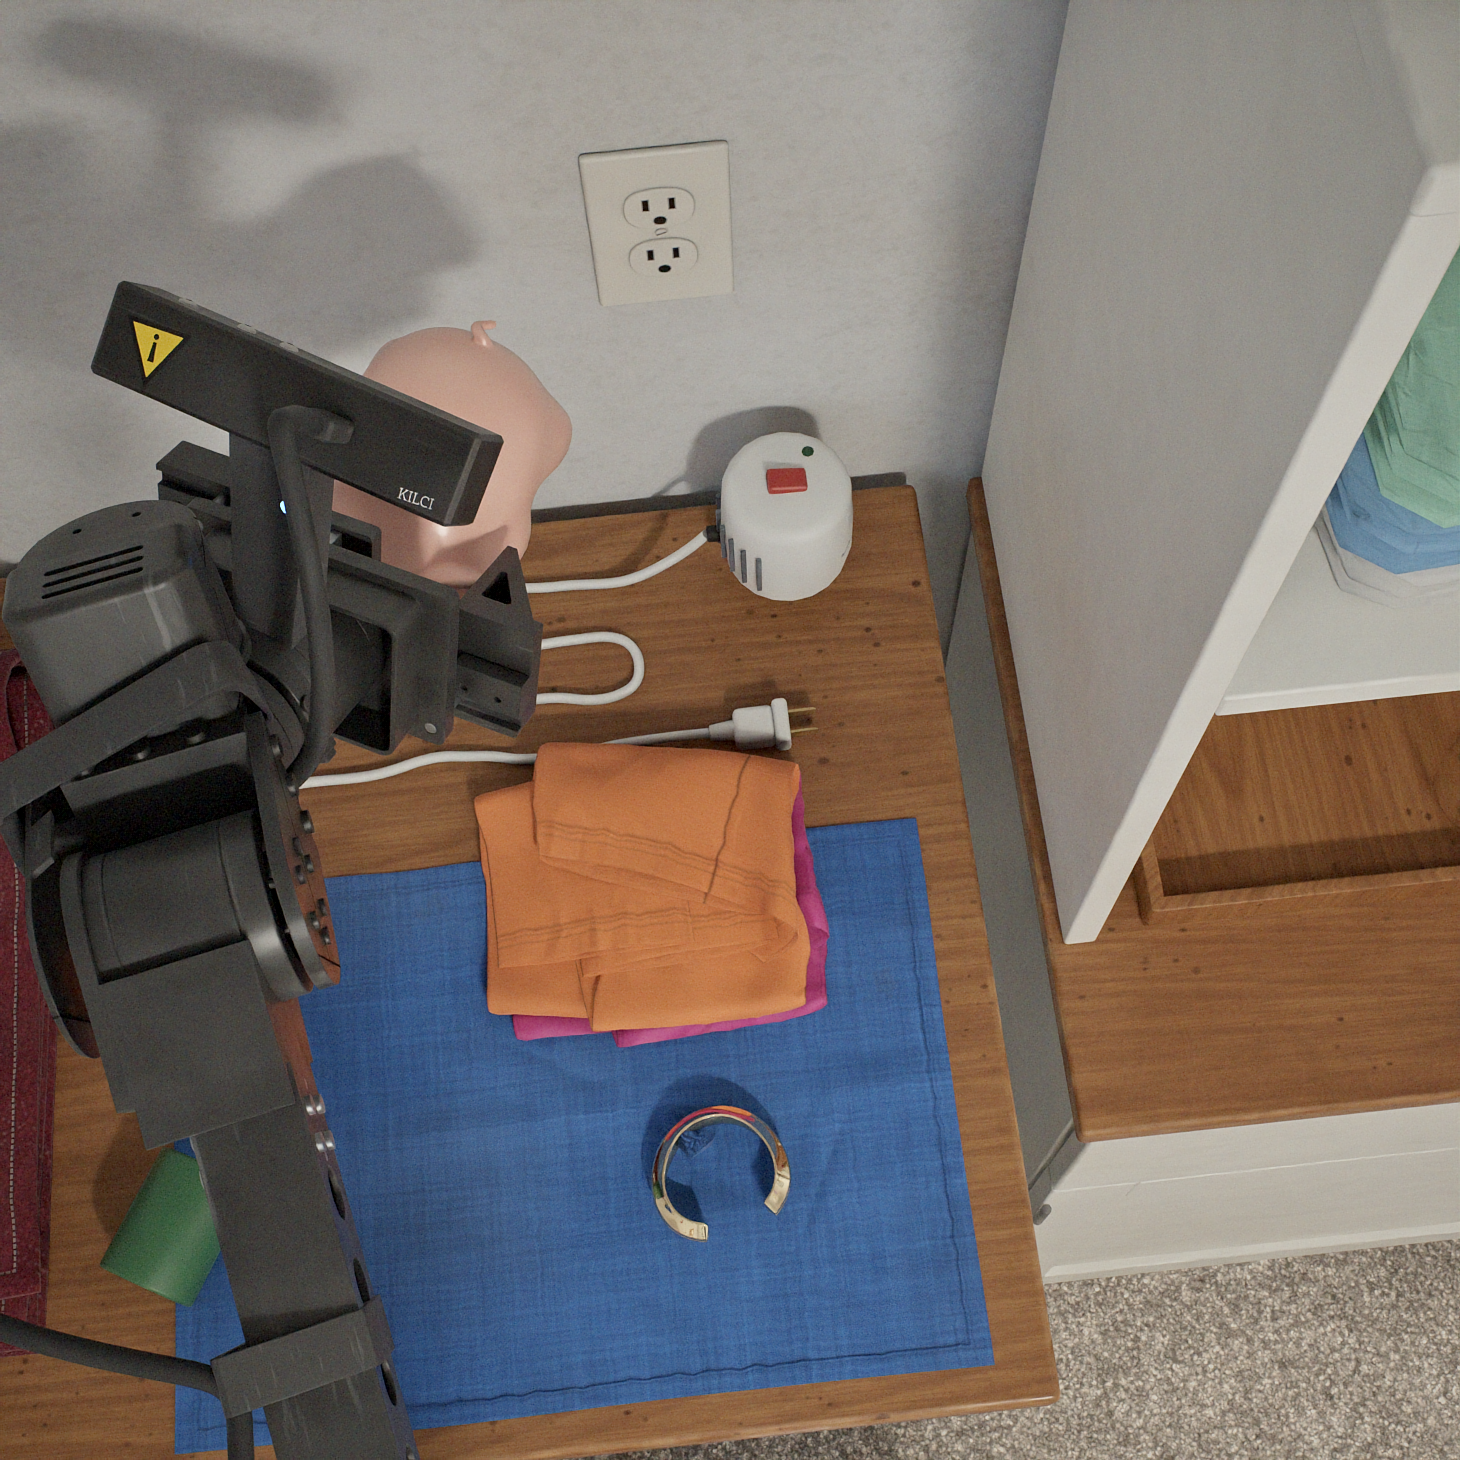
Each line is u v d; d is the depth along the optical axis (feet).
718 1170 3.299
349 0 2.567
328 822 3.569
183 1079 1.728
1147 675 2.586
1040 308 3.047
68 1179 3.328
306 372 1.880
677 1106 3.336
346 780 3.582
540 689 3.661
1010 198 3.099
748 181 2.994
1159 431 2.388
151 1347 3.216
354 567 2.172
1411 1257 5.747
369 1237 3.272
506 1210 3.283
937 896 3.481
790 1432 3.152
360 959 3.461
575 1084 3.359
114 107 2.706
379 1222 3.281
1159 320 2.333
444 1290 3.235
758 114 2.855
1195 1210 4.578
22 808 1.935
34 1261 3.187
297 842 1.838
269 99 2.723
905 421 3.696
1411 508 2.259
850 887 3.488
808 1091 3.342
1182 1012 3.386
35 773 1.834
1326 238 1.728
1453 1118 3.564
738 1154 3.308
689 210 3.011
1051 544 3.160
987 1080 3.350
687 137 2.886
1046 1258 4.943
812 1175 3.291
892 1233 3.250
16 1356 3.217
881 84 2.823
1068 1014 3.391
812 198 3.048
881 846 3.516
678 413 3.588
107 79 2.655
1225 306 2.056
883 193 3.055
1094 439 2.758
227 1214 1.746
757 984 3.378
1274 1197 4.509
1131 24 2.318
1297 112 1.770
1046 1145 3.871
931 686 3.641
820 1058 3.367
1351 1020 3.373
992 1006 3.401
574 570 3.757
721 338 3.378
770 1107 3.335
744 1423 3.144
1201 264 2.130
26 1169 3.251
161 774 1.865
